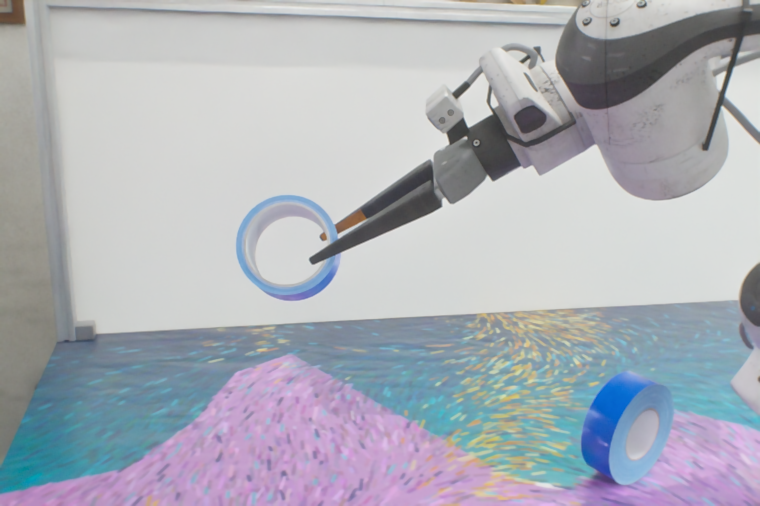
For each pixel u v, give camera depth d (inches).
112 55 47.65
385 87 52.00
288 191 52.59
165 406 42.94
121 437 39.61
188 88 49.20
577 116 25.28
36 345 78.19
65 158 48.78
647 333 55.81
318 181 52.86
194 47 48.57
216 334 53.05
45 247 75.57
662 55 19.75
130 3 45.95
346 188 53.44
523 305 59.27
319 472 37.11
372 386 46.16
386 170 53.71
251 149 51.21
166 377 46.42
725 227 61.31
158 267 52.12
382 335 53.84
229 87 49.75
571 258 59.01
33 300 76.82
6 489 34.96
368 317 56.66
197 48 48.63
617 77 20.23
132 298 52.34
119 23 47.21
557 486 36.61
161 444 39.09
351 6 49.09
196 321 53.82
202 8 46.92
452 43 52.15
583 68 20.81
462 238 56.50
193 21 48.11
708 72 21.43
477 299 58.24
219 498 34.82
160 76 48.62
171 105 49.27
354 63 51.08
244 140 50.94
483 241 56.94
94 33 47.06
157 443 39.17
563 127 25.07
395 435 40.70
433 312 57.73
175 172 50.55
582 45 20.74
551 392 46.16
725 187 60.23
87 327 51.10
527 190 56.54
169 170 50.42
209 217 51.90
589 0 21.25
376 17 49.41
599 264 59.72
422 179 29.41
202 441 39.49
